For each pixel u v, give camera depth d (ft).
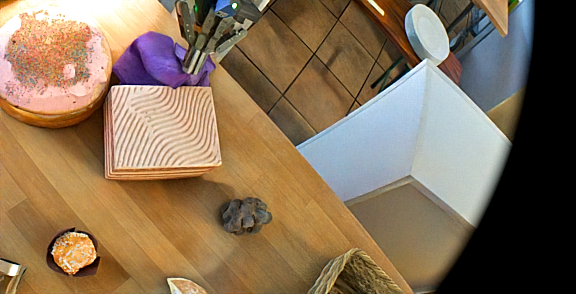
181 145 1.885
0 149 2.062
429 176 1.908
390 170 2.206
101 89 2.071
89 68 2.075
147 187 1.997
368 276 1.517
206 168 1.888
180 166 1.819
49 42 2.105
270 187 2.003
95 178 2.012
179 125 1.946
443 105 2.239
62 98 2.004
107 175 1.958
